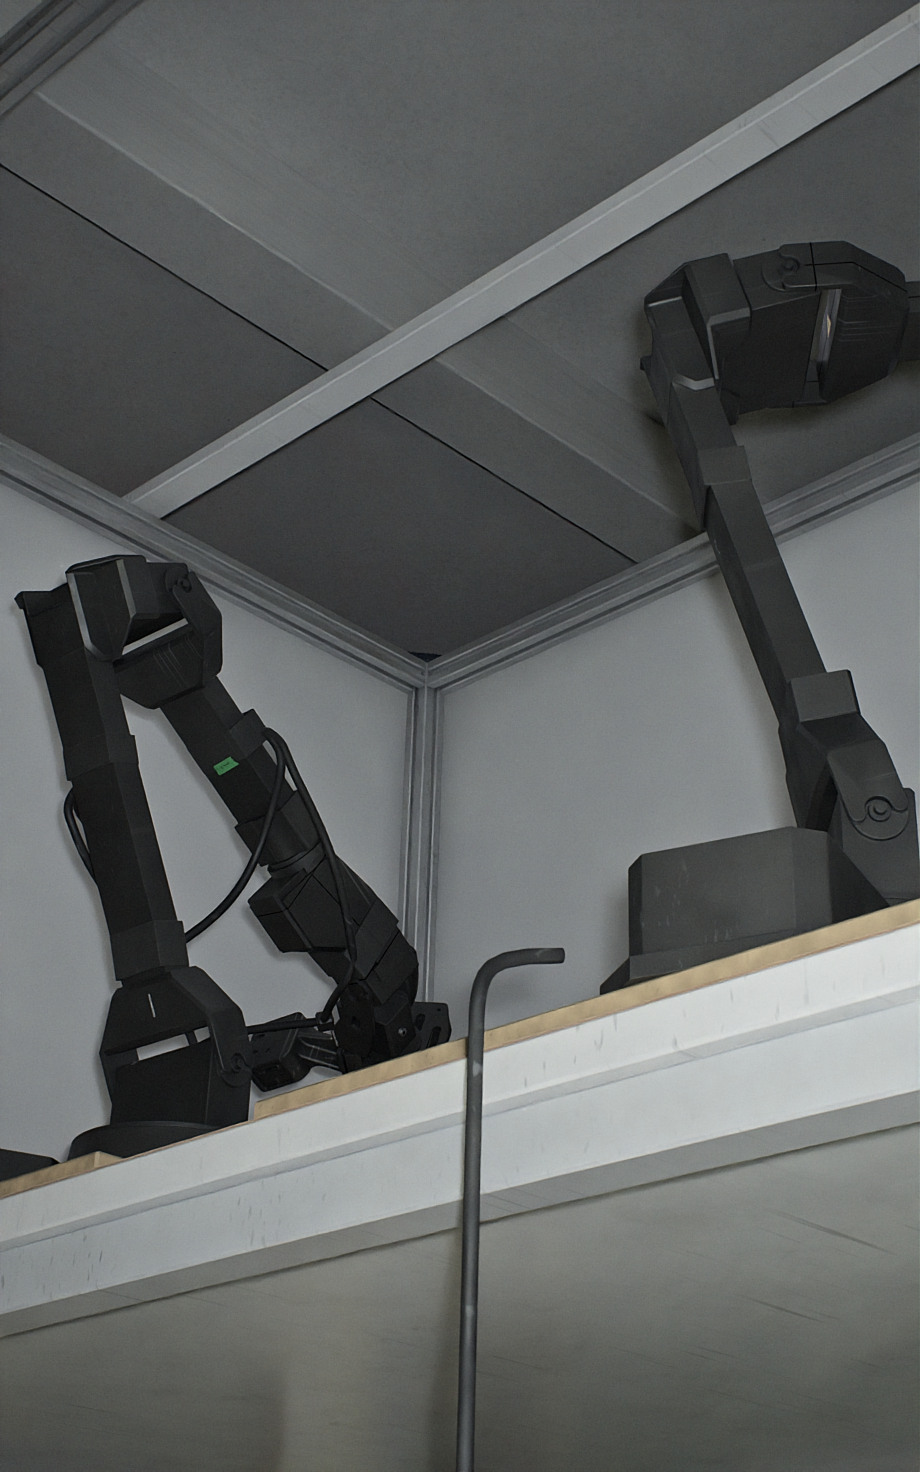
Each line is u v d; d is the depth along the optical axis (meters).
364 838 2.200
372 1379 1.273
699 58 2.143
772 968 0.740
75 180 2.146
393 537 2.916
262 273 2.260
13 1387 1.316
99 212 2.186
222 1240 0.913
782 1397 1.283
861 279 1.092
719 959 0.775
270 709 2.157
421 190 2.317
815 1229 0.958
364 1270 1.047
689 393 1.096
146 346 2.566
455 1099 0.828
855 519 1.984
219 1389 1.310
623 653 2.142
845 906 0.808
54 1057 1.832
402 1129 0.848
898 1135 0.836
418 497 2.829
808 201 2.317
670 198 1.670
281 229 2.248
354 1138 0.862
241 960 2.023
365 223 2.358
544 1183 0.801
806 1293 1.060
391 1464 1.528
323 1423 1.399
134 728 2.014
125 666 1.400
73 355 2.586
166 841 2.000
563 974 2.041
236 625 2.158
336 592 3.046
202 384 2.628
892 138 2.234
